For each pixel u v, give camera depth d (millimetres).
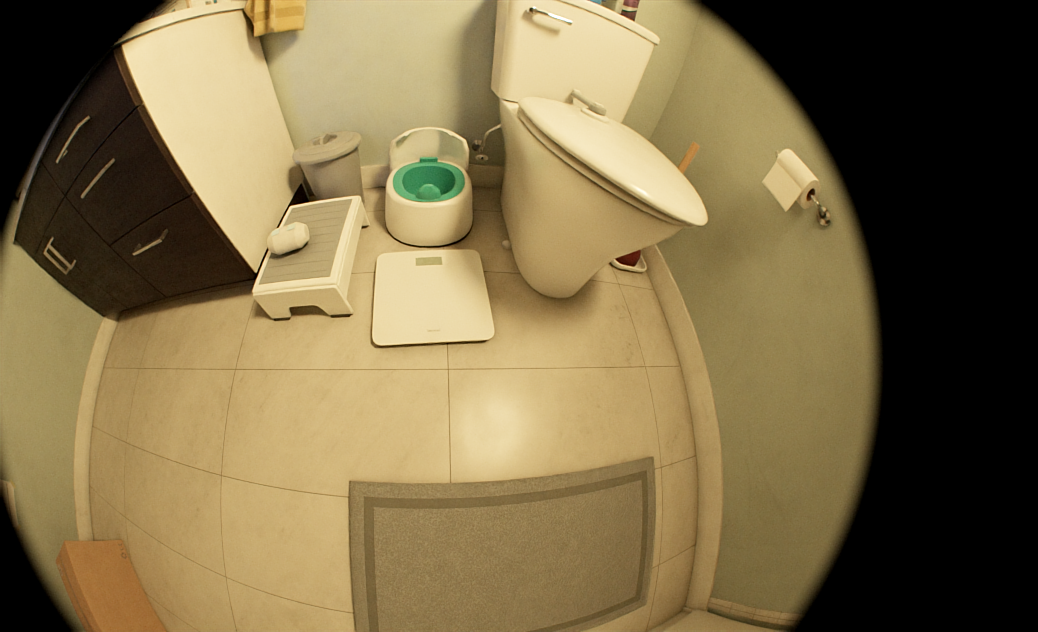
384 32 330
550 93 397
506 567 454
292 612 396
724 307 437
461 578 447
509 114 421
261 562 442
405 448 558
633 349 646
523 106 342
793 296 190
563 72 328
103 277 403
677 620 296
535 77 361
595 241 409
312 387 605
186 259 480
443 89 531
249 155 461
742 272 349
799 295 170
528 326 667
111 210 233
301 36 285
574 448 553
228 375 614
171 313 700
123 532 379
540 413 585
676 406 581
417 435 569
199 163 308
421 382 612
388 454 553
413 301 662
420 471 541
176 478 496
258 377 613
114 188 193
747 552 216
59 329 321
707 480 453
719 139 249
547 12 173
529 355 637
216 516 473
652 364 630
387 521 490
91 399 524
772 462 239
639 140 325
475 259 715
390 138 702
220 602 372
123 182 198
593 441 557
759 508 238
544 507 497
